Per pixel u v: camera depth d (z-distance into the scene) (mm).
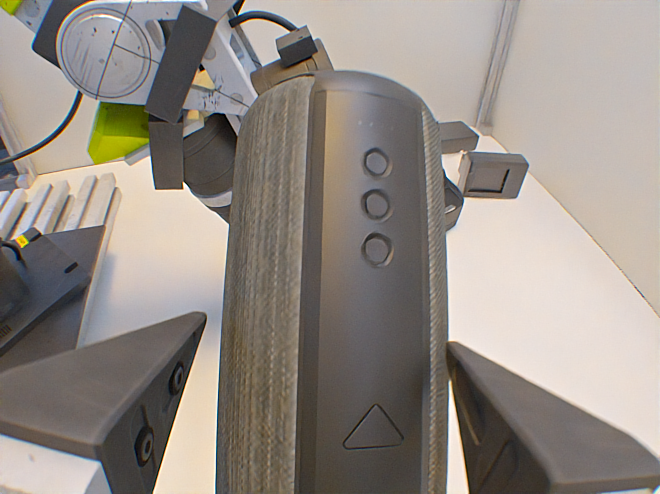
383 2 498
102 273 405
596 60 406
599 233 455
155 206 491
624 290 404
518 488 63
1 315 285
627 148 391
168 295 387
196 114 194
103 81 161
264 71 207
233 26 210
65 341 289
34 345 284
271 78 203
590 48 409
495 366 97
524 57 532
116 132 191
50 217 415
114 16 144
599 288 406
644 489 55
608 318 375
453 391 101
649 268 385
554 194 528
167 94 171
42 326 298
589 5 392
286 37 204
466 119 667
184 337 91
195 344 100
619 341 354
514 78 565
